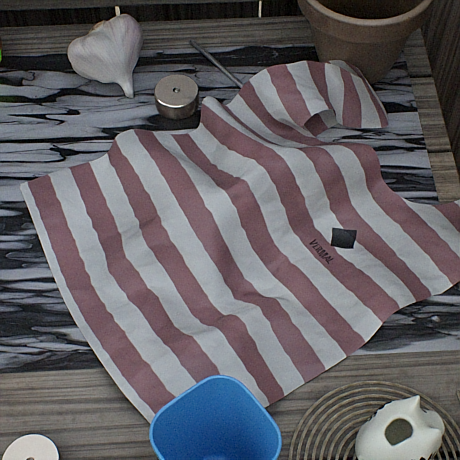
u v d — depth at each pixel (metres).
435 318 0.635
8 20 0.916
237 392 0.508
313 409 0.597
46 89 0.767
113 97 0.761
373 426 0.548
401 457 0.539
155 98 0.740
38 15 0.913
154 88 0.767
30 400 0.601
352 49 0.710
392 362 0.617
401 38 0.709
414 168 0.715
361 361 0.617
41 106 0.755
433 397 0.601
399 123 0.743
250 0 0.830
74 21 0.923
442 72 1.017
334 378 0.610
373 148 0.727
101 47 0.727
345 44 0.707
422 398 0.601
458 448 0.580
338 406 0.596
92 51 0.726
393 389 0.605
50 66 0.783
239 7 0.917
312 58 0.787
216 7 0.916
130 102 0.757
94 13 0.915
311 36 0.805
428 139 0.734
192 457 0.562
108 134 0.737
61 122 0.745
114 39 0.733
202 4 0.911
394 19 0.673
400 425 0.583
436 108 0.754
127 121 0.745
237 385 0.503
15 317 0.637
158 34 0.807
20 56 0.790
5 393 0.604
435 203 0.695
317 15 0.688
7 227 0.683
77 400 0.601
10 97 0.761
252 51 0.793
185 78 0.749
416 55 0.790
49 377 0.611
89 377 0.611
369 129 0.739
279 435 0.483
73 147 0.729
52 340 0.626
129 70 0.749
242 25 0.814
